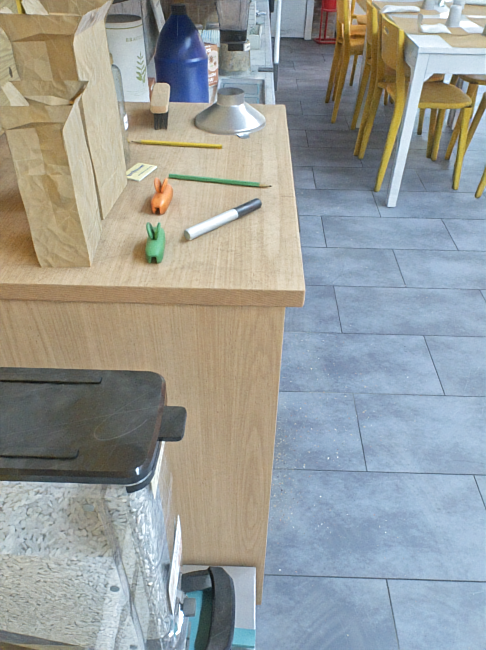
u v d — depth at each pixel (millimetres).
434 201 2774
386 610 1207
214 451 844
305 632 1169
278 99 4053
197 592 1024
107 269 656
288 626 1178
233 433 814
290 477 1474
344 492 1440
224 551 1054
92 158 692
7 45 1007
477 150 3318
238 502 938
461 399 1706
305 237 2476
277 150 956
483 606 1216
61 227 625
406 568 1282
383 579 1261
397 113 2590
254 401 765
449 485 1461
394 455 1535
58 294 641
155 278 643
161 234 680
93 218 669
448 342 1918
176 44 1457
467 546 1326
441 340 1926
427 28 2409
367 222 2593
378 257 2350
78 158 613
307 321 2001
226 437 820
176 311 661
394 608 1210
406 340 1924
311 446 1556
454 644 1154
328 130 3556
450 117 3594
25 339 698
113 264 665
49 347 707
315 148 3311
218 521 981
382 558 1300
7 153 930
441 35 2395
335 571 1274
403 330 1967
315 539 1336
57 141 561
